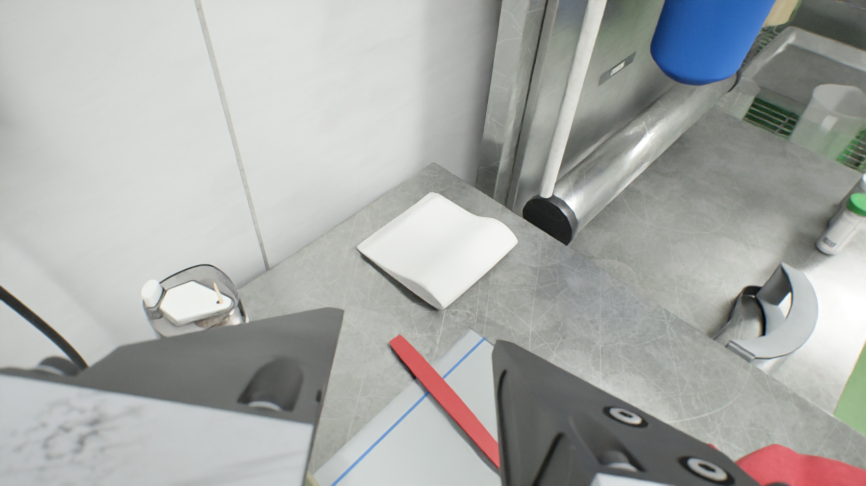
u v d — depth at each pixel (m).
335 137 0.541
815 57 1.501
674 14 0.594
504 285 0.535
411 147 0.650
